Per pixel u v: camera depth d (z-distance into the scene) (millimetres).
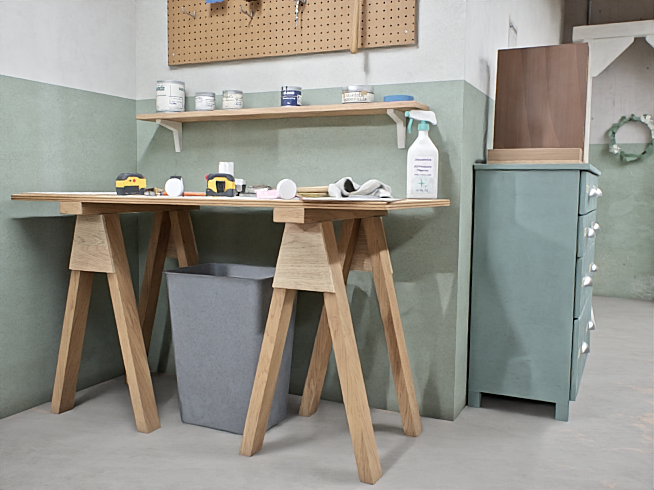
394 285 2174
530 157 2151
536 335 2151
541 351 2148
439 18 2039
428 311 2130
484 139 2348
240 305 1917
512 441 1960
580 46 2177
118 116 2504
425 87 2076
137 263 2644
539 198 2113
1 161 2047
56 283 2271
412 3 2050
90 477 1682
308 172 2281
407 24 2062
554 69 2213
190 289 1990
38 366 2218
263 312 1917
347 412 1675
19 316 2137
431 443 1937
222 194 1795
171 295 2026
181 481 1666
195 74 2457
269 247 2374
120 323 1994
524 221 2139
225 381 1980
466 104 2068
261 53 2300
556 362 2130
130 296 2025
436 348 2128
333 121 2225
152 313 2454
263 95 2336
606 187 4634
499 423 2110
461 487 1652
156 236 2361
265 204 1633
